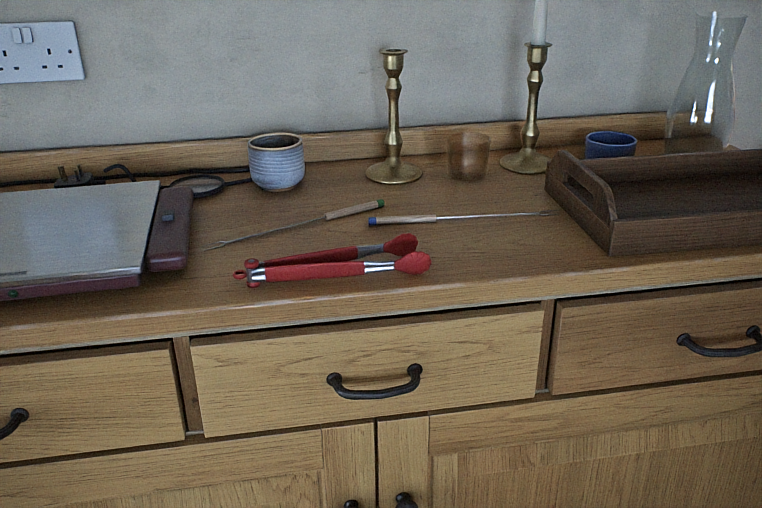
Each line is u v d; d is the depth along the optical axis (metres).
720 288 0.840
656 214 0.897
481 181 1.035
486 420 0.859
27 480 0.782
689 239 0.809
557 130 1.171
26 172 1.053
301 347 0.767
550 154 1.144
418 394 0.824
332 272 0.752
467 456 0.890
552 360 0.848
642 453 0.934
